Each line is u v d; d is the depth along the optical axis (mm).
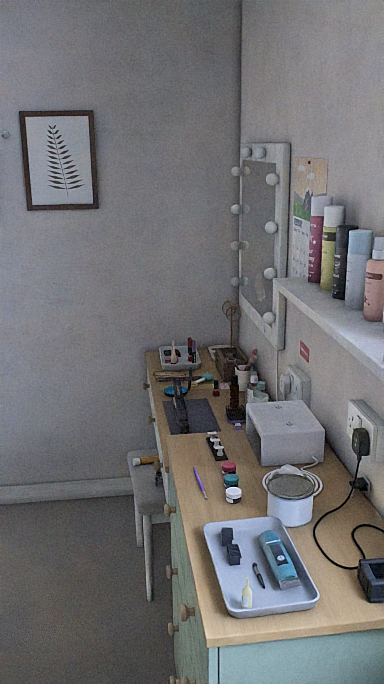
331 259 1464
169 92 2599
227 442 1735
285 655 1096
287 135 1979
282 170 1962
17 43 2471
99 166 2651
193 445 1721
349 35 1435
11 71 2499
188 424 2067
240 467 1601
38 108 2553
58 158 2607
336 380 1646
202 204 2754
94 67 2534
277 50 2040
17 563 2617
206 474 1569
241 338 2890
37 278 2759
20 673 2066
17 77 2508
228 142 2689
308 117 1762
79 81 2542
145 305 2858
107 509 3000
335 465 1604
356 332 1177
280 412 1693
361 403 1449
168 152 2670
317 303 1390
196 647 1273
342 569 1212
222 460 1636
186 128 2650
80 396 2949
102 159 2645
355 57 1408
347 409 1576
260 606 1111
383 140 1288
